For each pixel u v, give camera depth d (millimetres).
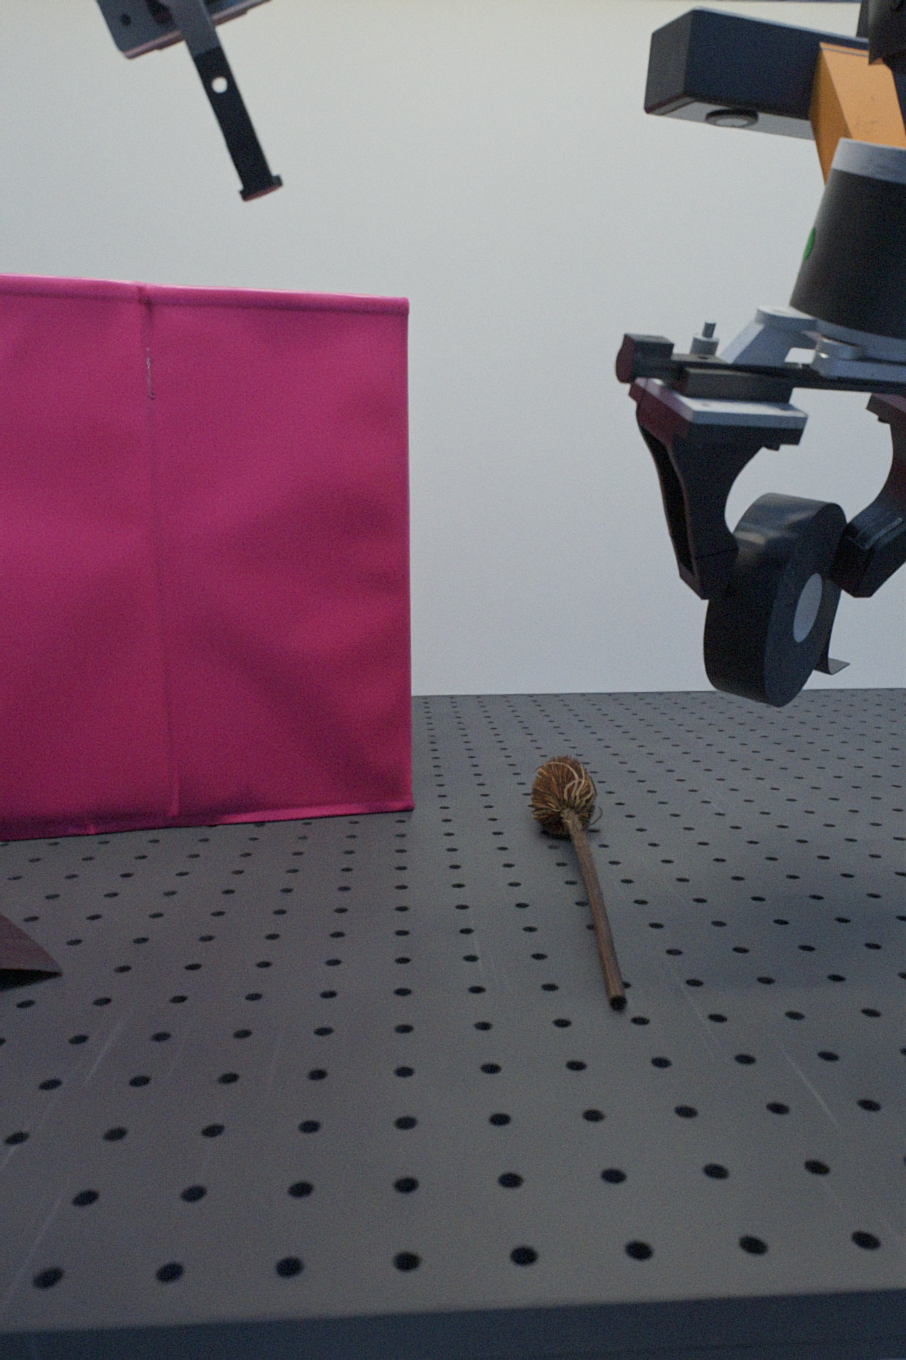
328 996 341
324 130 872
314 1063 293
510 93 876
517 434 921
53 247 875
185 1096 277
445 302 900
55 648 495
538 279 901
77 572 492
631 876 450
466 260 895
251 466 509
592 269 902
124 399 488
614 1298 203
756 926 392
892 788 600
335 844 500
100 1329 197
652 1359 206
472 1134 258
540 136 883
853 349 308
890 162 286
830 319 311
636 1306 202
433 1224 225
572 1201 232
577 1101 273
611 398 921
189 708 519
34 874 459
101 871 462
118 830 521
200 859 478
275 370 505
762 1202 231
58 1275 212
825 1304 205
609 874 453
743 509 943
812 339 329
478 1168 244
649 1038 306
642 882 442
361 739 543
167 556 506
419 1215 228
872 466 943
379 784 551
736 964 358
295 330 504
